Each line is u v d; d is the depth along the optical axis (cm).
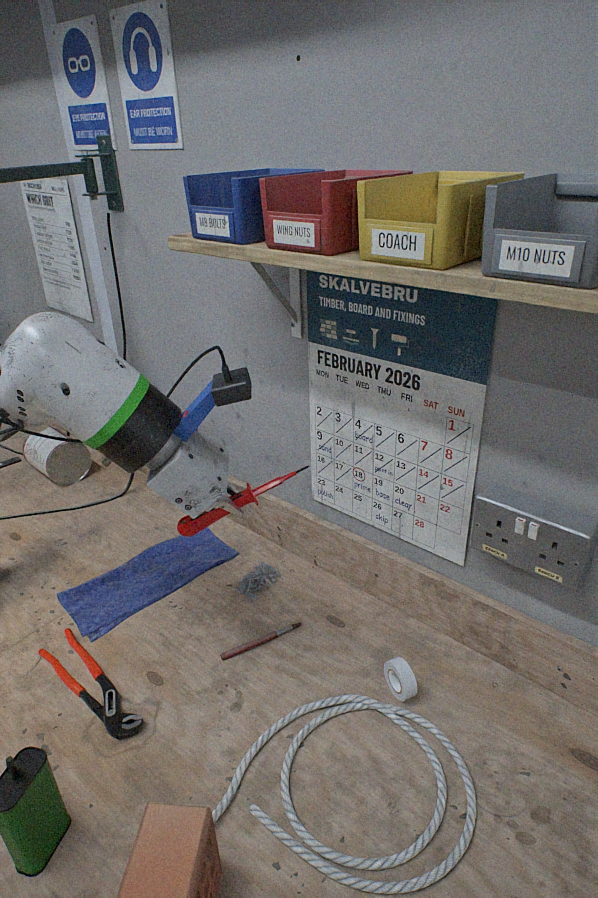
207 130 90.4
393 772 74.7
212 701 84.8
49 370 60.6
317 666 89.8
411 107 68.2
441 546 90.1
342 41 70.7
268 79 79.7
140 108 98.0
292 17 73.9
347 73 71.9
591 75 55.7
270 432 108.0
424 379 80.7
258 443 111.6
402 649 92.3
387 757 76.5
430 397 81.1
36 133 122.0
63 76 108.5
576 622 79.7
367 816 70.0
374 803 71.3
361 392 89.1
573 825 68.4
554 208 60.7
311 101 76.6
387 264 58.8
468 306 72.3
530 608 83.9
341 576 106.8
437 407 81.0
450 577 91.9
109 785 74.3
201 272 103.9
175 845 56.9
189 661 91.4
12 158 132.2
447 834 68.0
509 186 52.3
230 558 112.8
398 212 63.6
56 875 65.4
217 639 95.2
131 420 65.2
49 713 83.9
